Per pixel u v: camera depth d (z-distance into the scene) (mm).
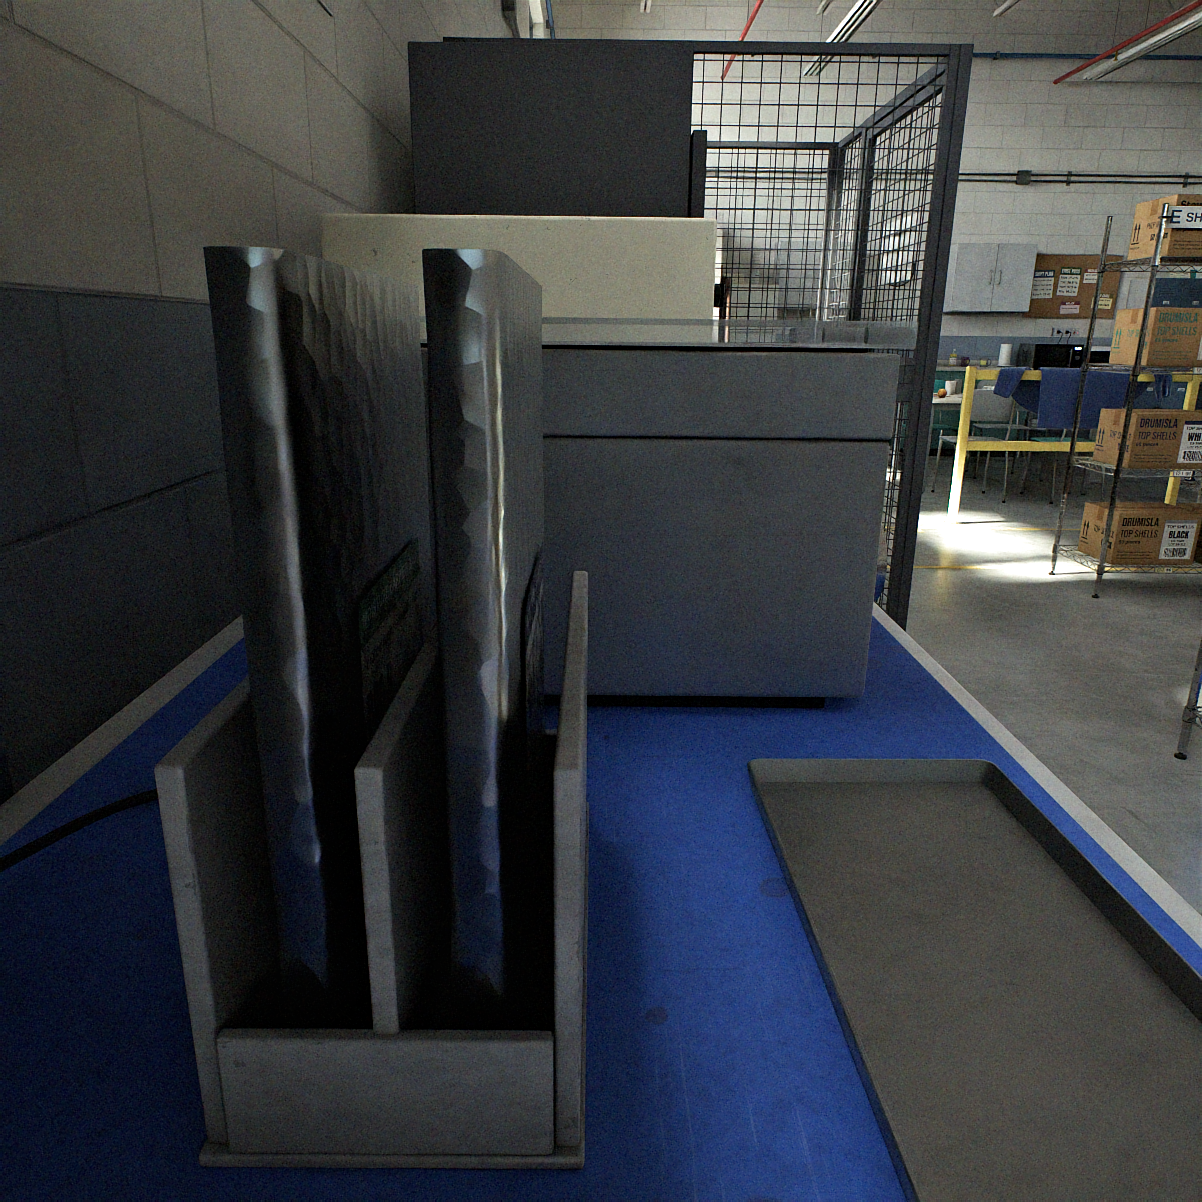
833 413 697
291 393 291
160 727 734
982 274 9141
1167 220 3840
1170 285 9053
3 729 726
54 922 491
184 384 1040
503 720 320
